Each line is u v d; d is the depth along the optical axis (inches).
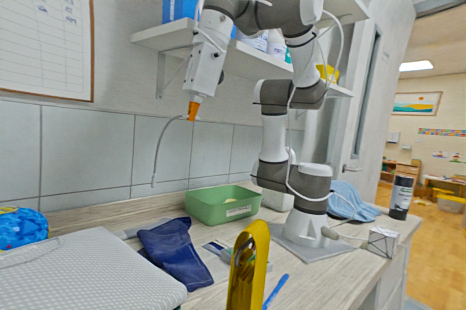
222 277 20.30
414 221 40.09
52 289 13.59
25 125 21.43
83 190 25.19
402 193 38.98
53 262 15.67
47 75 21.56
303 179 26.85
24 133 21.47
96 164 25.63
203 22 18.08
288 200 36.65
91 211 25.72
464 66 202.49
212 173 37.38
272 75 34.66
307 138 57.35
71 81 22.72
